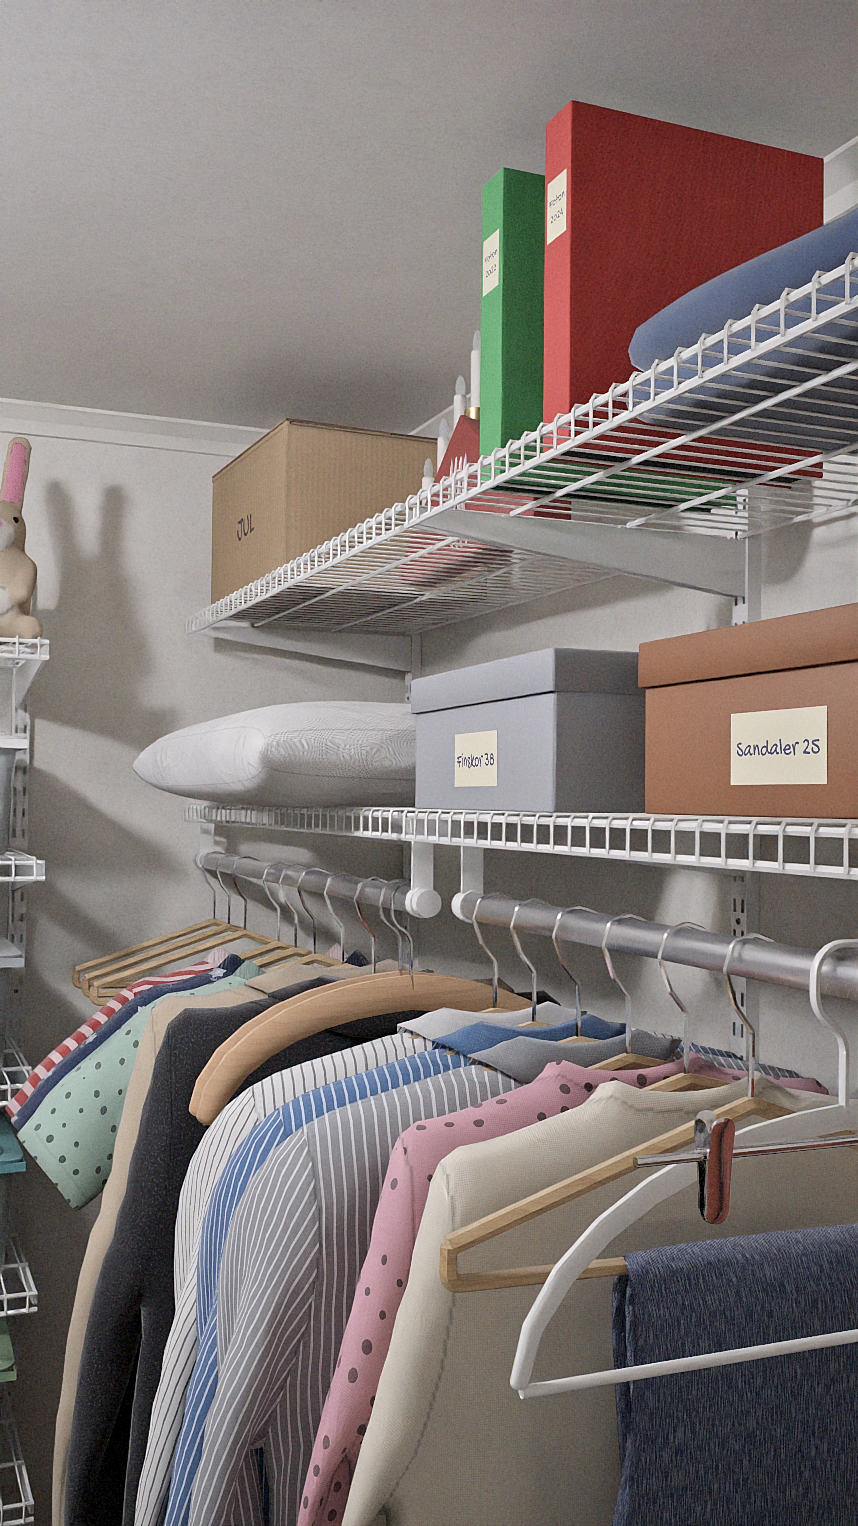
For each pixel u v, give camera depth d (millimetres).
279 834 2218
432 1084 1003
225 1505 926
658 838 1339
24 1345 2050
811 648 776
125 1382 1281
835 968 756
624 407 1082
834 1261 842
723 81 1115
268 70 1106
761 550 1389
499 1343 832
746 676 838
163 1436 1053
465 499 1122
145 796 2135
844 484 1272
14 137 1223
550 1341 847
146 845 2135
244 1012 1346
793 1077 1113
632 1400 777
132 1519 1270
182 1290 1080
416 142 1224
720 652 857
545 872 1816
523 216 1190
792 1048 1327
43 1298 2062
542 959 1819
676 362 824
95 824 2105
